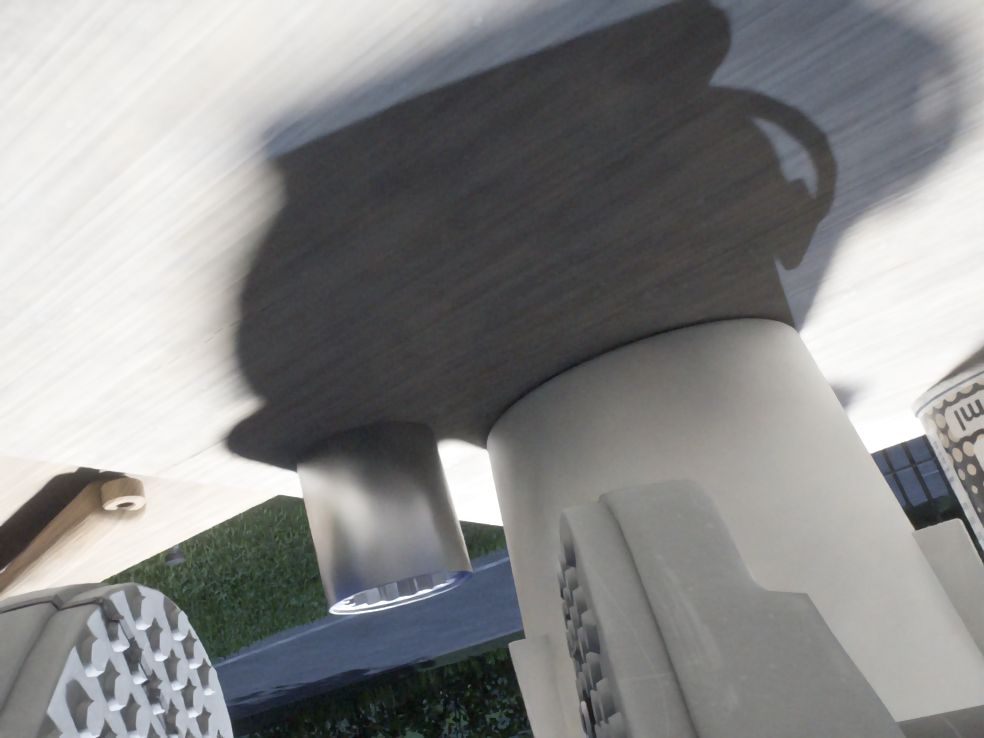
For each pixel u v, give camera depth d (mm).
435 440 248
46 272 133
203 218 130
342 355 188
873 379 323
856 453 216
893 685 181
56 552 446
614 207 157
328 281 157
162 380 177
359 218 140
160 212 126
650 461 209
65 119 105
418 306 175
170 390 183
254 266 146
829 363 288
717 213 169
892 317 258
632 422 214
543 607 229
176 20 96
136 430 198
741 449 205
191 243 135
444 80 115
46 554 450
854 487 206
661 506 57
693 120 138
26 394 168
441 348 197
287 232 139
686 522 56
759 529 196
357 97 114
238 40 100
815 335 256
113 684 63
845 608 188
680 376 214
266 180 125
